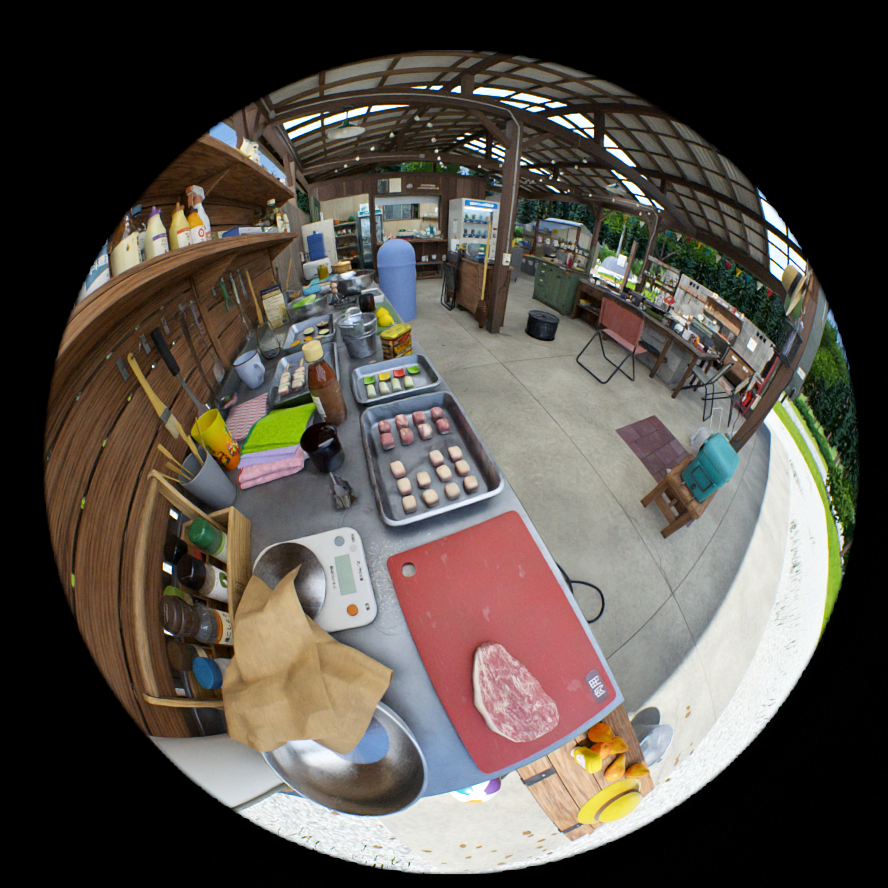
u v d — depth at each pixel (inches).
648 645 32.68
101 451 4.22
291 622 8.18
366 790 4.06
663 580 41.30
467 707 8.51
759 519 47.66
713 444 31.37
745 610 29.08
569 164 83.27
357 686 6.89
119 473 5.59
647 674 28.51
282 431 17.69
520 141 34.82
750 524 47.05
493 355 93.19
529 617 11.51
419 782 4.41
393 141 68.17
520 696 8.27
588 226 1644.42
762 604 26.98
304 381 23.14
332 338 29.62
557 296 131.23
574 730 7.27
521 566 13.31
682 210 58.71
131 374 6.51
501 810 12.09
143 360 7.71
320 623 10.40
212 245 7.57
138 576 3.97
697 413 84.79
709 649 26.92
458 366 86.53
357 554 13.01
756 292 460.06
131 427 7.04
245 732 3.27
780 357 17.19
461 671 9.76
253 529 13.94
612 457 63.52
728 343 118.07
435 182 113.00
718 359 137.82
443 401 21.13
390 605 12.14
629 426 72.53
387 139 67.97
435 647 10.52
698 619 33.18
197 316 14.94
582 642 10.40
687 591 38.44
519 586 12.60
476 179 115.96
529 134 62.67
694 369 79.89
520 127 28.61
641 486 57.61
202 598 9.05
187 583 6.80
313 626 9.38
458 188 121.41
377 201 117.33
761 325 526.69
